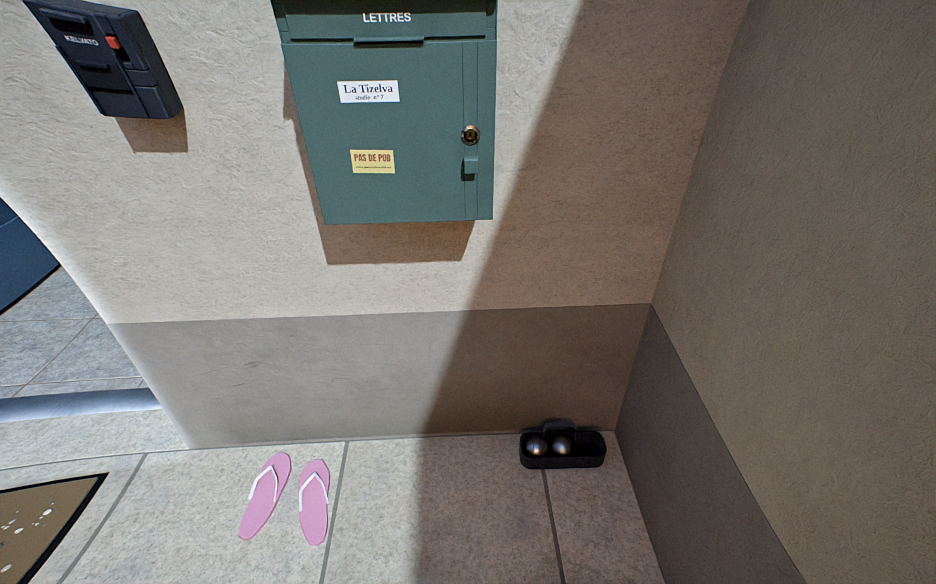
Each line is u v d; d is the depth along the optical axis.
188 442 1.554
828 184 0.679
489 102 0.788
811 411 0.721
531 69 0.897
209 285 1.178
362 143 0.823
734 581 0.951
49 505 1.459
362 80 0.762
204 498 1.449
